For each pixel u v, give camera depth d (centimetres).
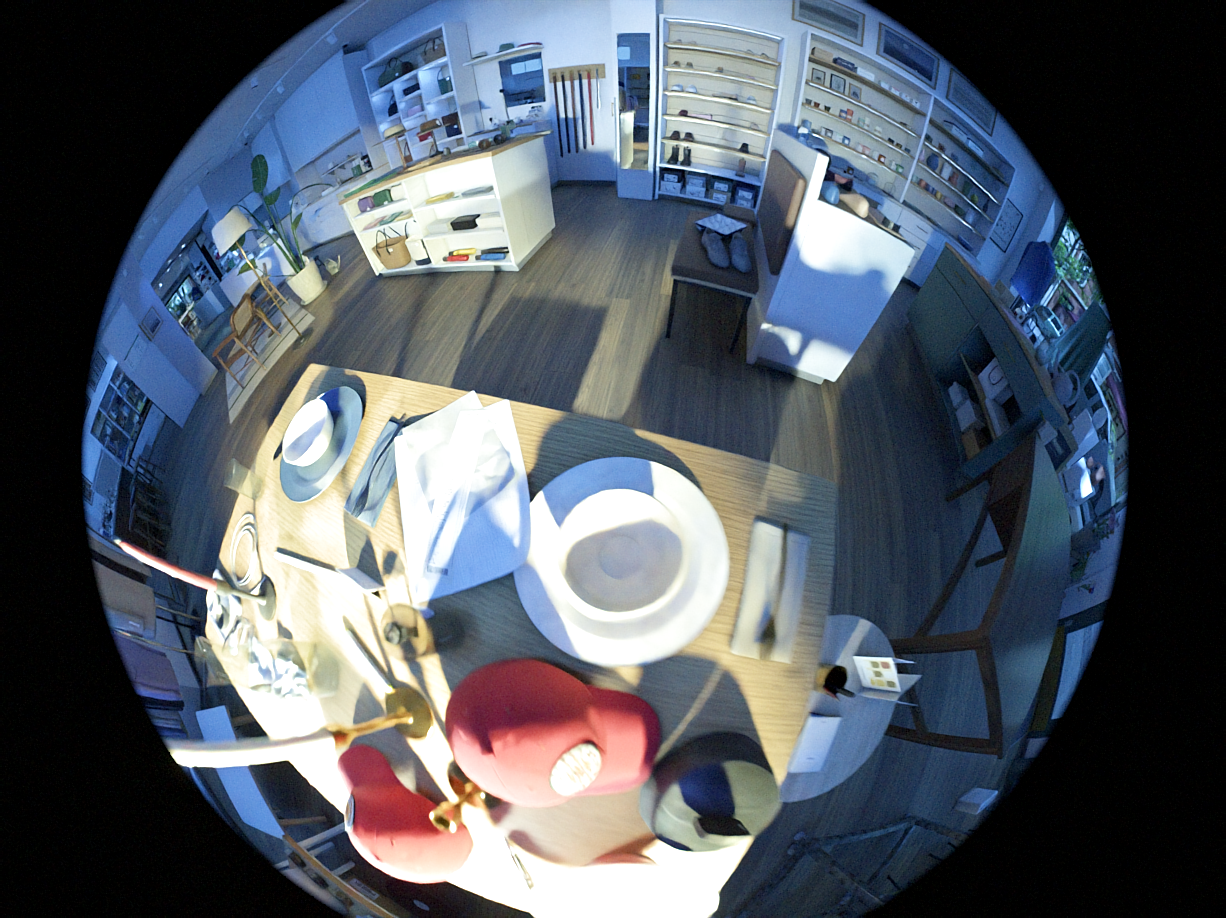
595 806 25.0
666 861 19.1
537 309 177.7
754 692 31.6
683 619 35.4
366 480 46.4
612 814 24.3
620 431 49.1
